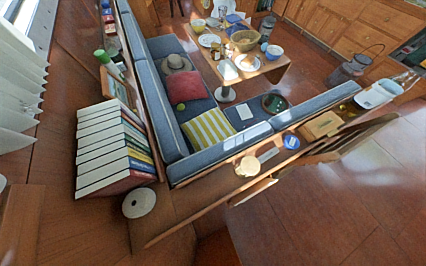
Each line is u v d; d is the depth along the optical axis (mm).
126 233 363
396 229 1094
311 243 1028
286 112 585
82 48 540
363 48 1883
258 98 1175
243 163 355
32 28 335
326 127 506
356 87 680
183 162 460
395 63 1634
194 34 1138
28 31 320
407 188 1256
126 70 690
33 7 377
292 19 2607
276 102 1152
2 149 178
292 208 1139
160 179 409
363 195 1211
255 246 1007
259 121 1056
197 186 434
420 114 1709
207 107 1105
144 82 638
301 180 1254
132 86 637
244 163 355
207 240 964
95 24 803
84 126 336
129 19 928
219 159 474
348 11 1873
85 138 320
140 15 1438
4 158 196
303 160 584
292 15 2582
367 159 1382
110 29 840
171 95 1049
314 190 1216
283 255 988
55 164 260
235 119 1057
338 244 1032
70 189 268
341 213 1135
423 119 1671
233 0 2442
